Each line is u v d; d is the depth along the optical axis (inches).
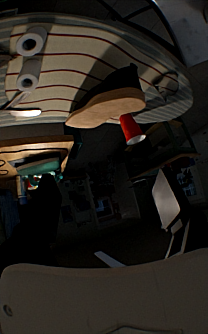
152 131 85.36
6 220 33.96
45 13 2.95
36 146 20.50
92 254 107.29
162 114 19.75
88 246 134.83
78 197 161.22
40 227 2.56
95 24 4.97
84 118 13.11
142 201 213.54
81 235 158.59
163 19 4.77
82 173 171.32
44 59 7.15
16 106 11.04
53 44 6.01
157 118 20.88
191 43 6.63
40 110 13.17
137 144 103.83
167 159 70.62
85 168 167.14
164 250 77.45
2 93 8.55
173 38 7.08
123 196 182.81
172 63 9.24
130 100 8.54
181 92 14.18
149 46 7.35
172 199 2.84
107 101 8.97
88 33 5.74
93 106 9.97
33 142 19.50
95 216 173.84
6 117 11.89
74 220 161.60
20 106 11.31
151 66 9.86
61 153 26.06
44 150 22.75
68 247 141.45
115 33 6.01
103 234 170.47
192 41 6.29
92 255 104.68
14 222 44.22
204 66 34.92
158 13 4.22
